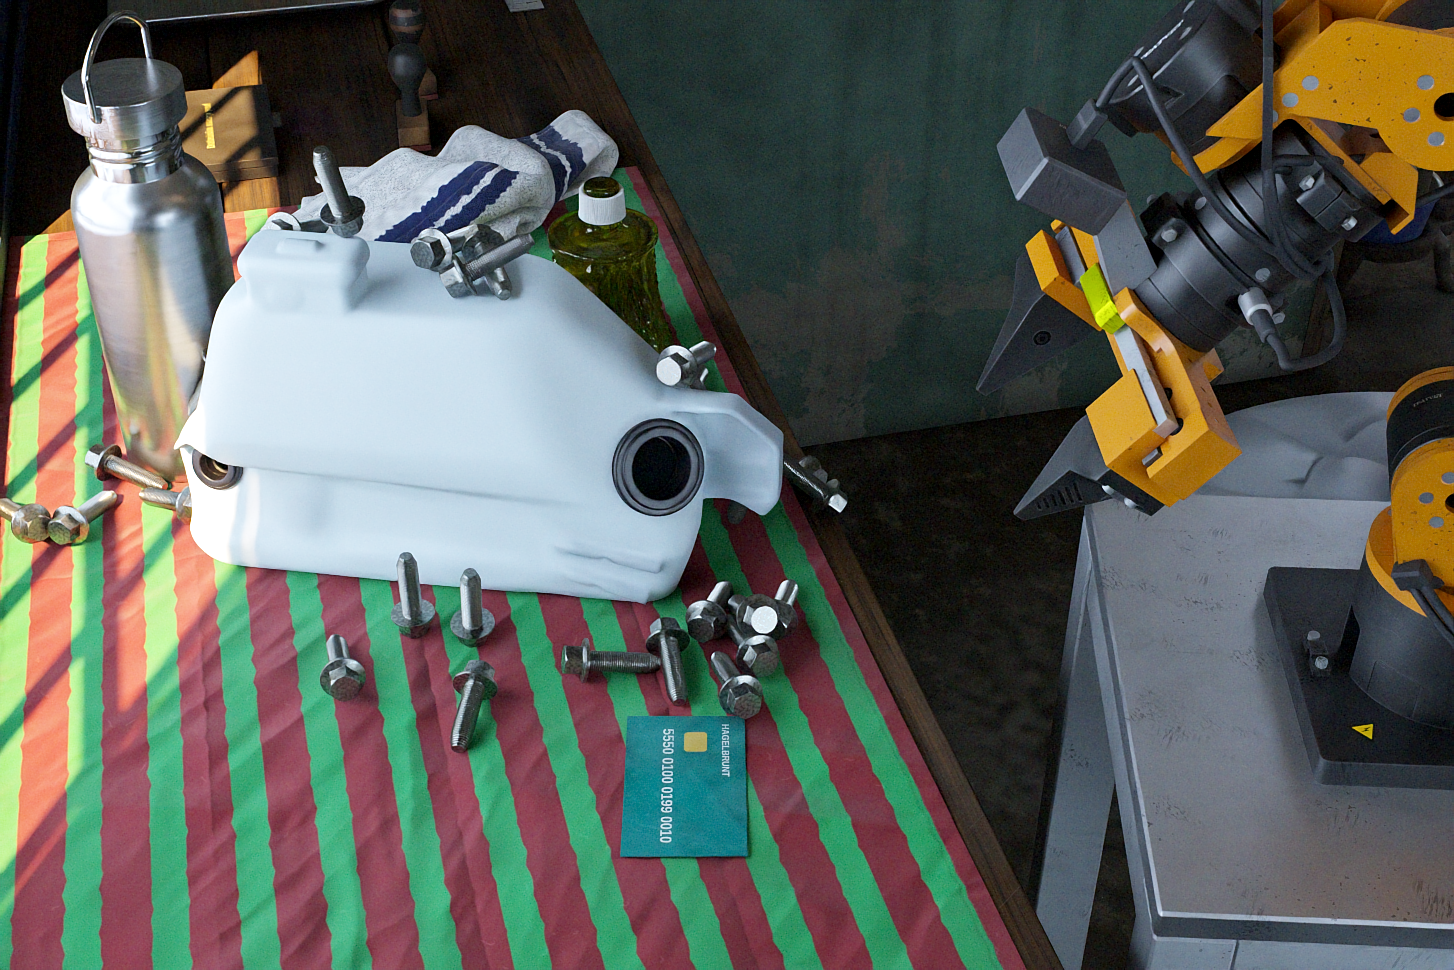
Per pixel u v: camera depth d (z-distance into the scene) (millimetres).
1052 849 1177
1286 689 924
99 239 927
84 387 1089
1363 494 2527
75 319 1149
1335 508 1042
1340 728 881
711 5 2263
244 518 944
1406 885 824
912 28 2350
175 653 906
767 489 927
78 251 1216
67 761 847
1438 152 734
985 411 2742
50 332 1137
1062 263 881
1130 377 792
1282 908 813
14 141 1324
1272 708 913
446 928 772
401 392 875
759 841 810
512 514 911
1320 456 2624
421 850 806
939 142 2456
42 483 1015
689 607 909
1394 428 857
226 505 945
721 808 824
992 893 790
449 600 937
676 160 2372
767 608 884
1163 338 799
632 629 920
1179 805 862
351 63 1453
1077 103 2476
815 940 768
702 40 2286
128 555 966
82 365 1108
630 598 922
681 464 913
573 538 912
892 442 2703
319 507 933
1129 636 955
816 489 985
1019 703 2269
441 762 848
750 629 891
